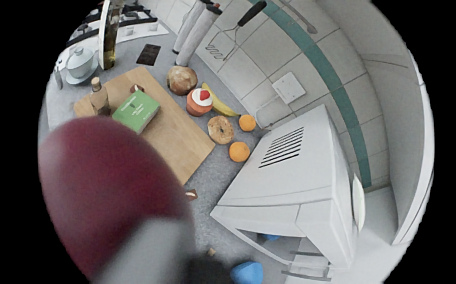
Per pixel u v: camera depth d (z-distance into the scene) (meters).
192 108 0.314
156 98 0.277
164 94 0.294
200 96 0.310
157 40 0.347
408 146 0.115
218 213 0.254
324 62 0.279
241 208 0.219
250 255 0.309
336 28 0.190
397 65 0.065
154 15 0.369
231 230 0.277
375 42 0.088
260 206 0.197
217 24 0.343
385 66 0.105
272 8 0.238
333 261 0.157
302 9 0.201
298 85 0.360
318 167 0.166
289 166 0.223
